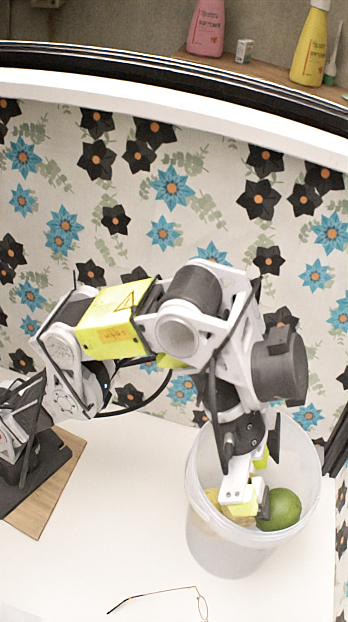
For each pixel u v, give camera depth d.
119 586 0.663
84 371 0.533
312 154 0.362
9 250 0.746
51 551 0.684
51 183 0.659
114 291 0.503
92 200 0.663
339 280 0.652
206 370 0.431
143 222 0.667
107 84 0.382
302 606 0.668
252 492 0.463
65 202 0.673
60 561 0.675
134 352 0.462
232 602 0.667
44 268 0.753
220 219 0.640
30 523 0.702
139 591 0.663
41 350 0.506
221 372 0.426
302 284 0.670
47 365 0.516
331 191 0.580
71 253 0.724
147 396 0.876
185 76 0.498
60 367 0.509
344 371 0.746
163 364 0.472
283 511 0.594
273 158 0.573
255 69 0.977
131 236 0.685
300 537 0.760
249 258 0.665
